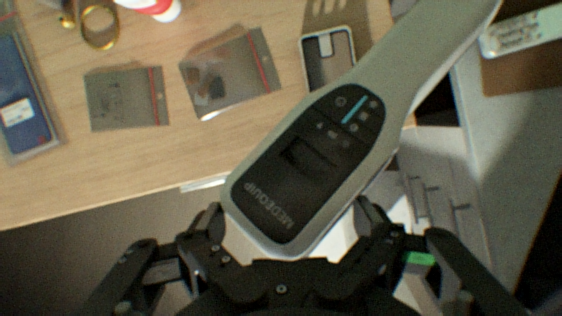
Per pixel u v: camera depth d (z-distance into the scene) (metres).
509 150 0.480
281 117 0.378
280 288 0.101
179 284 1.508
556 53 0.451
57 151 0.433
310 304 0.092
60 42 0.412
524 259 0.496
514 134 0.476
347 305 0.086
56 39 0.412
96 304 0.097
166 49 0.390
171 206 1.462
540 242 0.487
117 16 0.395
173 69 0.392
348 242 1.028
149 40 0.392
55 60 0.416
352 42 0.345
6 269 1.661
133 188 0.422
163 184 0.414
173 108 0.398
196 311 0.093
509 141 0.478
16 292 1.669
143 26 0.391
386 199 1.291
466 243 0.674
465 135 0.501
